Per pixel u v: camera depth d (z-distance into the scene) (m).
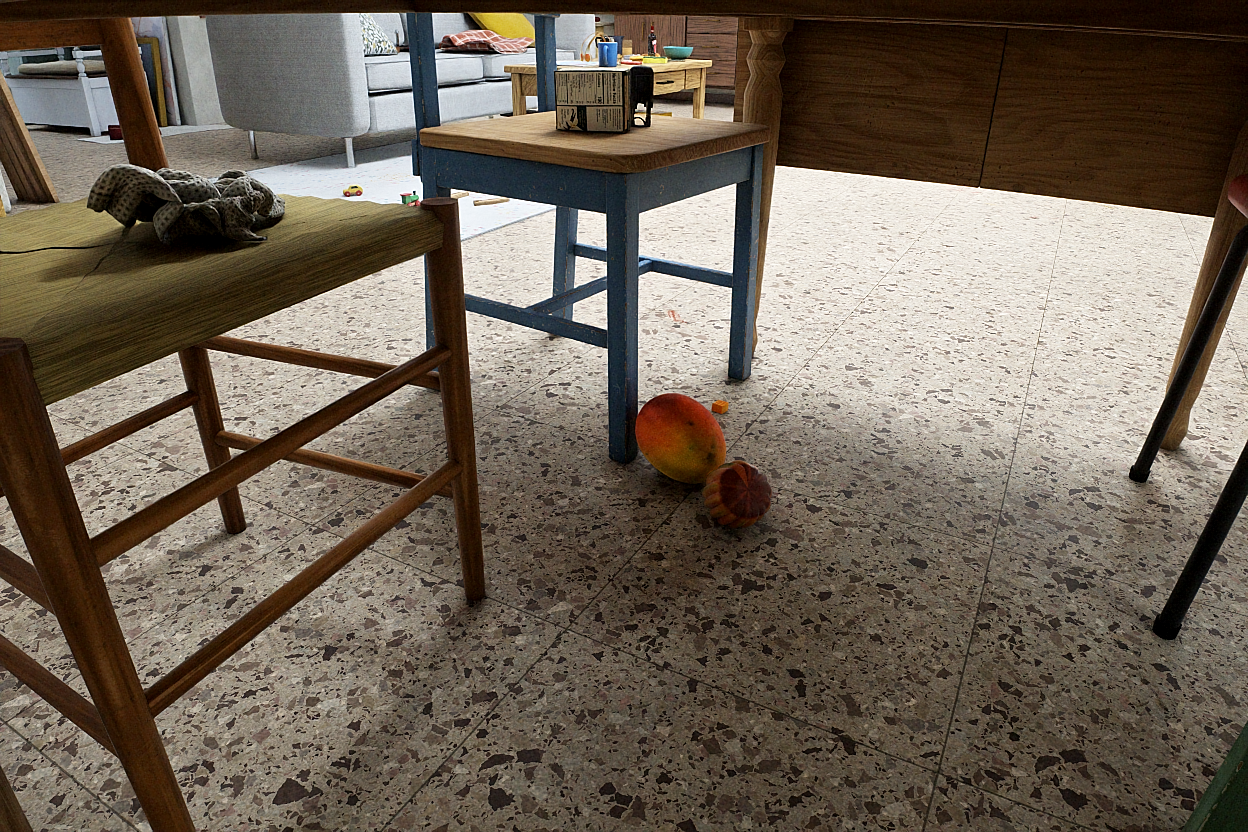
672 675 0.823
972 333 1.730
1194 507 1.113
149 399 1.391
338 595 0.929
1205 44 1.091
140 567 0.966
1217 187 1.152
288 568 0.972
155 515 0.513
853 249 2.341
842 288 2.001
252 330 1.698
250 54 3.393
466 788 0.697
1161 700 0.788
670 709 0.782
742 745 0.743
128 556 0.985
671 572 0.977
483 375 1.497
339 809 0.674
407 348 1.613
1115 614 0.908
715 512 1.033
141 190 0.584
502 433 1.293
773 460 1.224
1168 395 1.110
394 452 1.233
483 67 4.033
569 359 1.569
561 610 0.912
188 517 1.066
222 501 1.009
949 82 1.277
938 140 1.320
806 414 1.366
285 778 0.701
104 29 0.759
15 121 2.711
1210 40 1.086
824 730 0.759
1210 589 0.947
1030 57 1.207
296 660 0.833
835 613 0.911
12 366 0.403
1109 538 1.044
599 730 0.758
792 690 0.806
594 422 1.331
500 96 4.083
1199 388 1.213
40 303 0.493
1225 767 0.584
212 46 3.508
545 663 0.837
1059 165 1.247
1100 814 0.671
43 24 0.709
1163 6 0.413
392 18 4.029
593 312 1.816
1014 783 0.703
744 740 0.749
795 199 2.970
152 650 0.839
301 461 0.930
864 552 1.016
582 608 0.916
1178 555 1.010
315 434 0.633
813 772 0.716
